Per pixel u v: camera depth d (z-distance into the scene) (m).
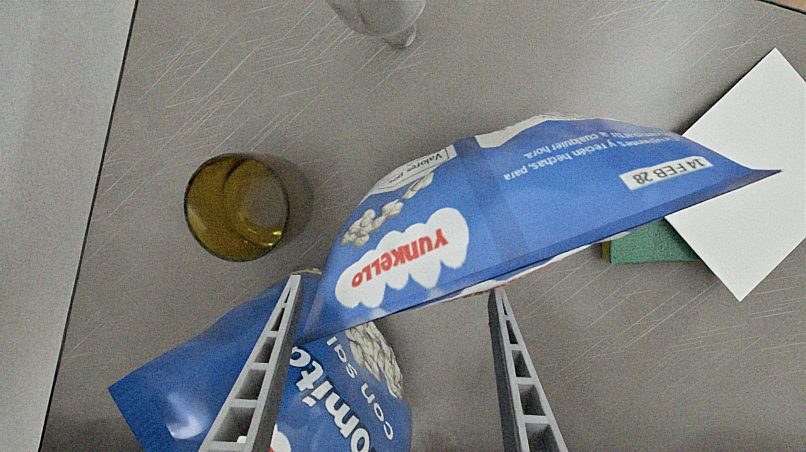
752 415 0.425
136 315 0.468
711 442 0.431
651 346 0.425
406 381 0.451
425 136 0.419
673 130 0.399
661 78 0.395
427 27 0.406
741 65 0.388
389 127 0.420
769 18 0.381
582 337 0.430
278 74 0.423
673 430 0.433
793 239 0.382
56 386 0.486
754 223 0.380
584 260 0.420
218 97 0.431
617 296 0.422
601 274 0.420
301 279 0.205
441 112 0.415
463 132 0.415
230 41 0.423
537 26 0.398
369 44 0.413
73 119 0.663
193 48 0.427
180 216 0.450
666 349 0.424
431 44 0.408
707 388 0.425
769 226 0.381
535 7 0.396
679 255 0.389
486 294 0.432
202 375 0.232
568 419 0.441
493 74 0.406
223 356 0.246
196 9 0.422
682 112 0.397
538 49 0.400
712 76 0.391
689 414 0.430
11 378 0.707
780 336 0.413
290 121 0.428
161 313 0.465
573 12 0.394
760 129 0.381
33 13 0.555
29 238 0.656
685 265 0.413
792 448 0.425
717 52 0.388
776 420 0.423
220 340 0.256
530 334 0.434
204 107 0.433
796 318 0.410
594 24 0.394
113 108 0.442
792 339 0.413
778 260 0.381
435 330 0.441
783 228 0.381
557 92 0.404
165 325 0.466
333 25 0.413
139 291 0.464
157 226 0.453
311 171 0.432
